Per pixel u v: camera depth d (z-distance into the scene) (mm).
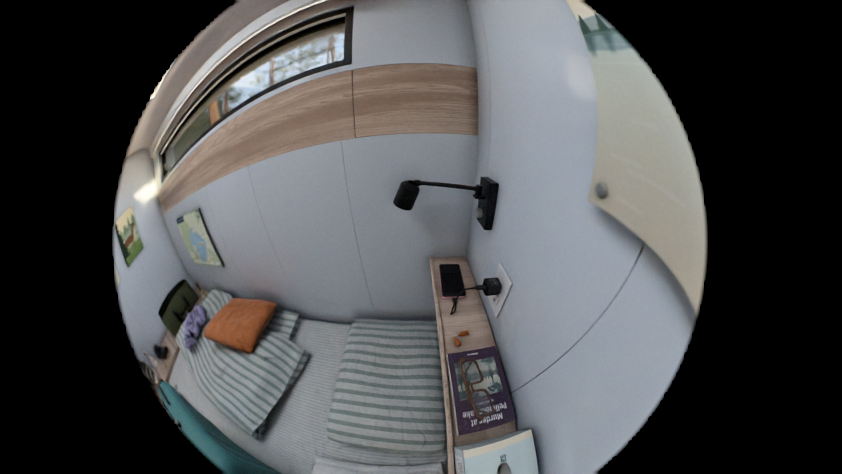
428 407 451
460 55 319
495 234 412
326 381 601
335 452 318
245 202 547
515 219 314
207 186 483
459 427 202
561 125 149
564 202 178
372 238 637
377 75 362
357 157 492
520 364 253
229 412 234
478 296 502
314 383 581
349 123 437
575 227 161
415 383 533
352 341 690
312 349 734
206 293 885
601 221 118
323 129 440
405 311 851
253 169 481
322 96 383
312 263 702
